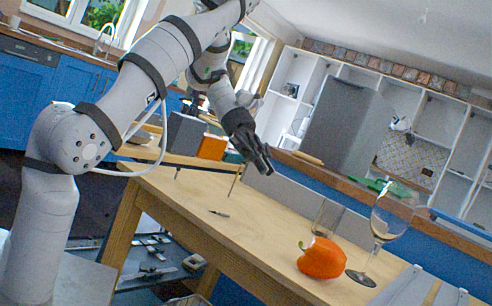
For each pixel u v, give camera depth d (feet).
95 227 7.356
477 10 8.569
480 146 14.529
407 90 16.489
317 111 5.172
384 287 2.668
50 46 8.411
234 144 2.760
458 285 3.544
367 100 4.804
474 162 14.592
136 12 12.575
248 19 16.782
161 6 12.820
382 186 5.329
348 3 12.364
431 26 11.036
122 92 1.844
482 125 14.572
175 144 3.970
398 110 16.618
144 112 5.079
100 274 2.449
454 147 14.108
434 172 15.503
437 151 15.537
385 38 14.351
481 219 14.158
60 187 1.860
